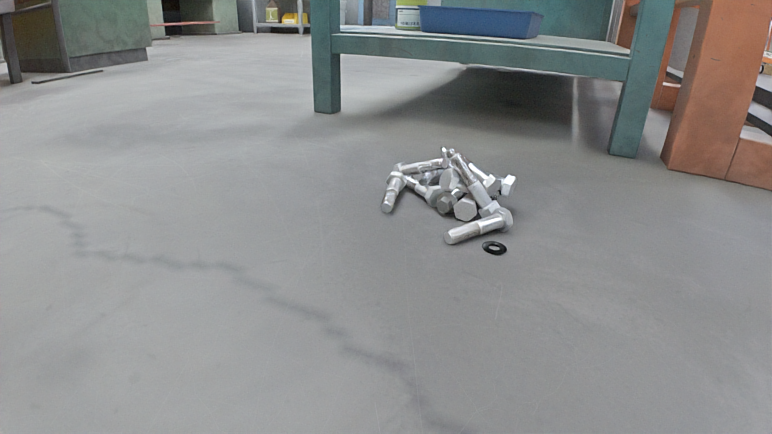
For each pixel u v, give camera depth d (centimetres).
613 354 28.2
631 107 67.7
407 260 38.6
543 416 23.6
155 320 29.9
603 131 89.0
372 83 136.9
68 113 92.8
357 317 31.2
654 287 35.7
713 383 25.5
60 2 152.4
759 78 361.3
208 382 25.0
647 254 41.0
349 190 53.5
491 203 46.1
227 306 31.8
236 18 474.7
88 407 22.5
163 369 25.7
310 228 43.7
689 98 60.9
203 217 45.2
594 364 27.4
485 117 95.6
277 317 30.9
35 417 21.3
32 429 20.5
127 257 37.3
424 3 101.5
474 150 71.4
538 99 121.6
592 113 107.0
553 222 47.0
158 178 55.3
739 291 35.2
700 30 58.8
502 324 31.0
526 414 23.7
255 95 111.9
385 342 28.9
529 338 29.7
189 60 198.4
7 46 139.9
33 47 169.7
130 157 63.2
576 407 24.2
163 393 24.0
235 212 46.6
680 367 26.9
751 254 41.5
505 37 86.6
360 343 28.7
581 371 26.8
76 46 165.0
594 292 34.9
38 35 164.5
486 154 69.5
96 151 65.9
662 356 28.0
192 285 34.0
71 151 65.9
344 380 25.8
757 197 57.6
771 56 414.0
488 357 27.9
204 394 24.2
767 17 50.8
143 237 40.8
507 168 63.4
